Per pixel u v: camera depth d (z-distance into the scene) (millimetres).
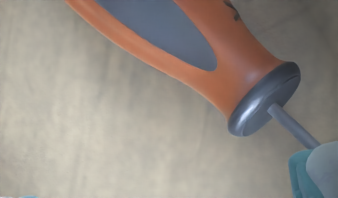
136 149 223
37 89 236
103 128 227
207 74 193
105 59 226
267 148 208
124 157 225
